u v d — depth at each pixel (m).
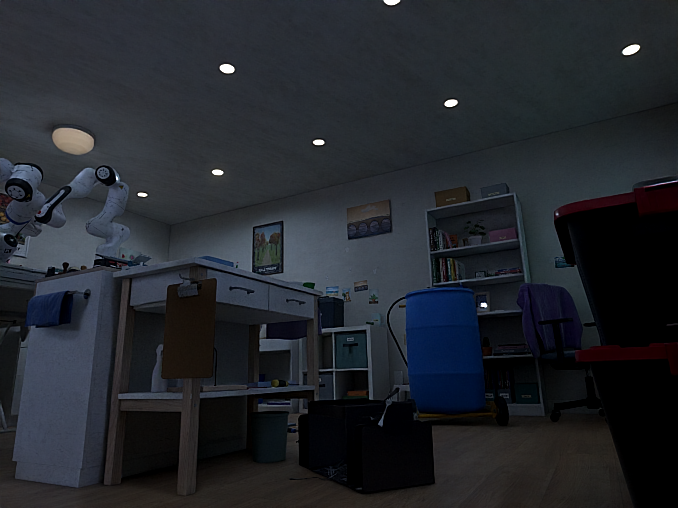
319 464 1.764
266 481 1.563
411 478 1.436
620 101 3.700
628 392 1.089
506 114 3.844
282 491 1.422
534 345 3.308
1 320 3.588
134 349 1.795
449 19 2.790
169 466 1.871
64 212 5.082
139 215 5.953
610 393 1.111
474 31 2.894
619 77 3.393
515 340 3.926
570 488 1.367
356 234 4.899
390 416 1.567
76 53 2.995
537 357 3.293
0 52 2.968
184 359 1.508
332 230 5.080
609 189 3.840
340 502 1.283
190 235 6.151
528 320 3.359
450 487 1.417
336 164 4.677
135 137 4.053
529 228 4.082
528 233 4.077
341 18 2.760
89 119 3.755
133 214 5.874
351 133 4.082
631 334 1.137
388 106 3.684
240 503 1.300
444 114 3.820
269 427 1.927
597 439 2.285
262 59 3.098
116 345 1.696
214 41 2.921
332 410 1.593
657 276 1.121
